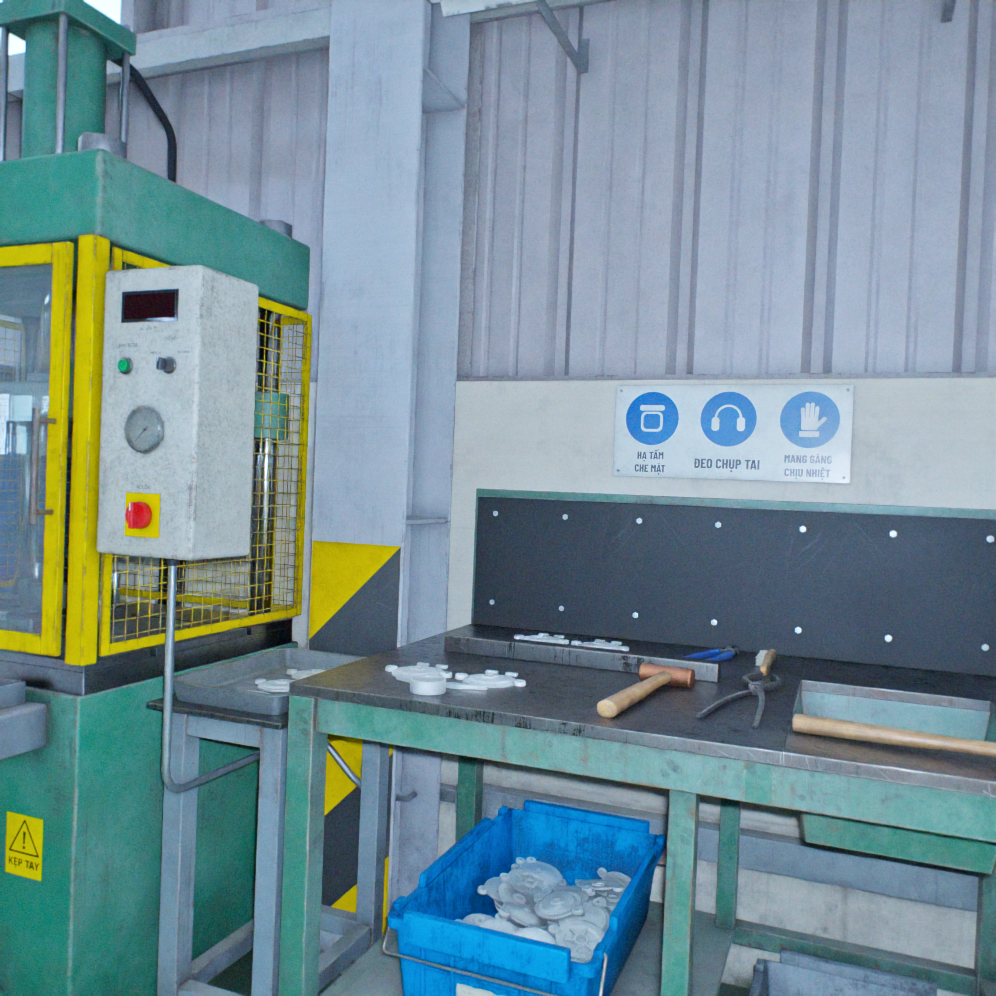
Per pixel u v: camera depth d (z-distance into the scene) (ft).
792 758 3.924
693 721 4.406
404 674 5.158
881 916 6.381
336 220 6.843
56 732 5.229
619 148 7.644
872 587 6.119
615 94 7.659
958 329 6.725
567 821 6.635
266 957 5.172
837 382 6.490
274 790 5.152
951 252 6.699
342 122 6.823
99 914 5.385
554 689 4.988
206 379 4.916
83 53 6.466
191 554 4.873
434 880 5.517
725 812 6.241
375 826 6.268
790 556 6.318
